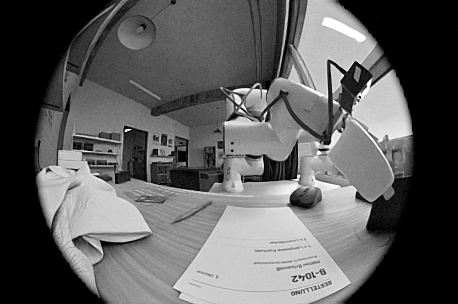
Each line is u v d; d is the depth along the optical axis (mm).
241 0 503
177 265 70
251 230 141
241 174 679
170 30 964
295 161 1127
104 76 1302
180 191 365
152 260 66
